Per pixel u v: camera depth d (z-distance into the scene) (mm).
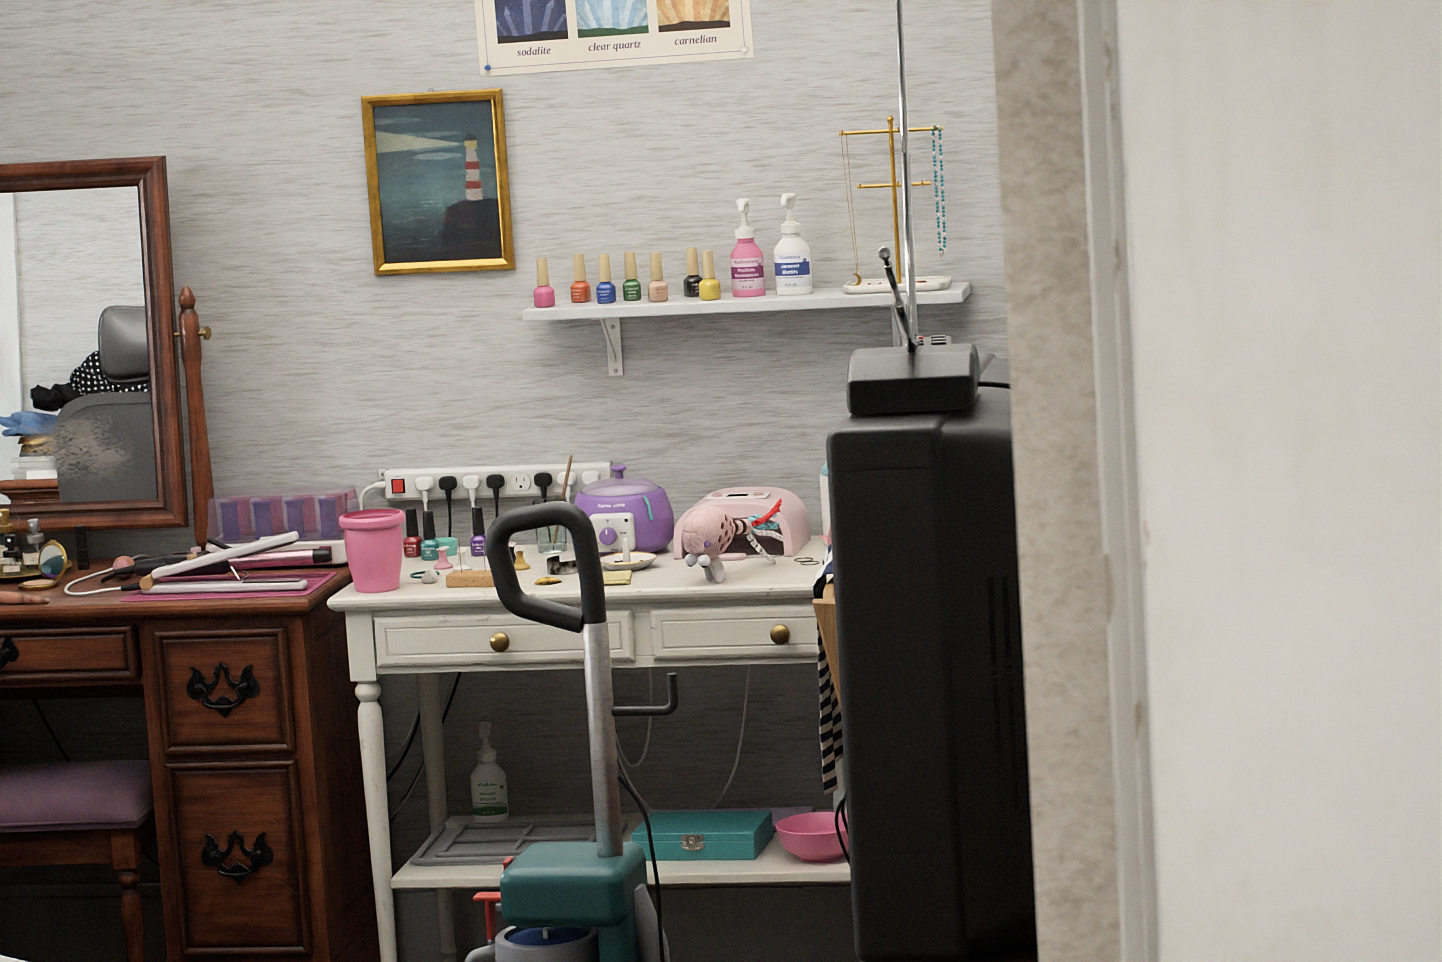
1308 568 1134
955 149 5882
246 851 5756
